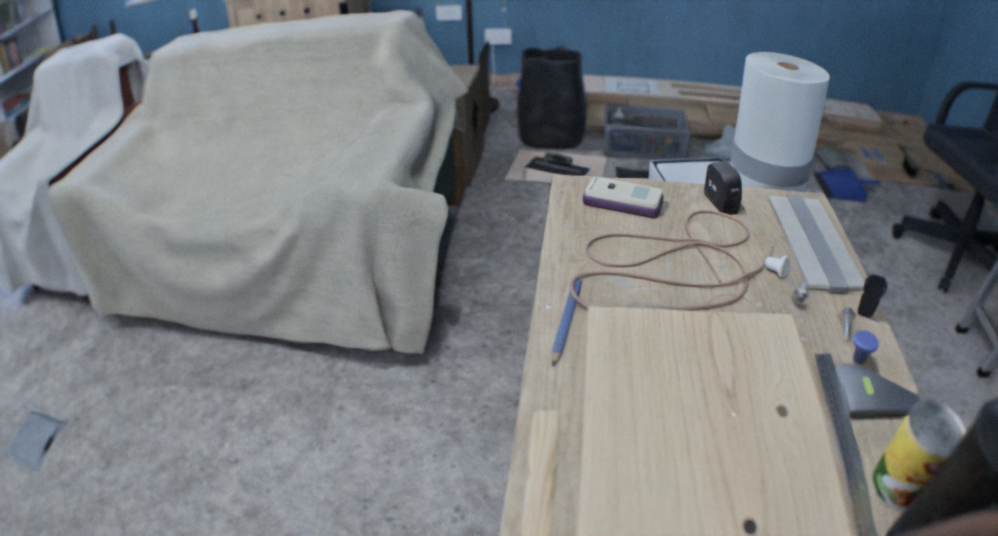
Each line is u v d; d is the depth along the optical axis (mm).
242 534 1325
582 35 3352
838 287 826
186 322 1864
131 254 1640
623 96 3265
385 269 1591
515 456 630
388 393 1731
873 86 3285
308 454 1545
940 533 297
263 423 1621
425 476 1507
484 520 1406
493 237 2351
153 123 1949
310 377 1772
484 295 2080
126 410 1613
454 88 2017
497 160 2850
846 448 608
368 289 1600
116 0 3267
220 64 1887
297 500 1425
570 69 2680
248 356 1834
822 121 3074
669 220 985
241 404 1673
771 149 1087
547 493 588
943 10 2853
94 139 1878
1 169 1776
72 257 1836
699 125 2996
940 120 2094
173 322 1954
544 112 2797
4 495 1262
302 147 1879
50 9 3160
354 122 1867
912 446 502
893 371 705
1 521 1185
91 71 1925
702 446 616
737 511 549
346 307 1677
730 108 3143
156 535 1281
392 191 1479
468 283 2132
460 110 2442
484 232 2378
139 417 1597
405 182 1603
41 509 1261
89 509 1302
